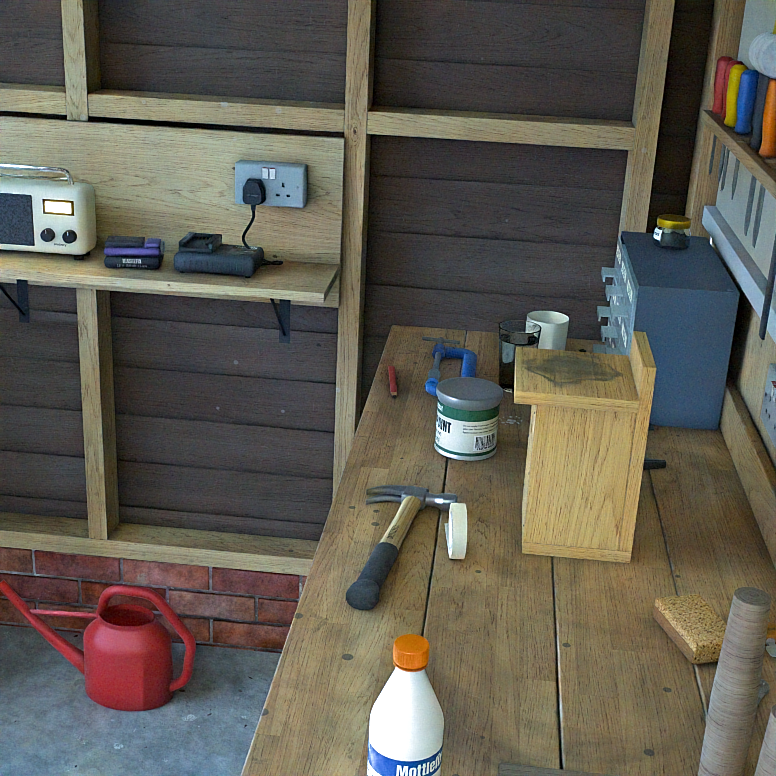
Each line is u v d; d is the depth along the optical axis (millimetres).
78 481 2977
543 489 1620
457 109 2551
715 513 1803
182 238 2459
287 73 2558
